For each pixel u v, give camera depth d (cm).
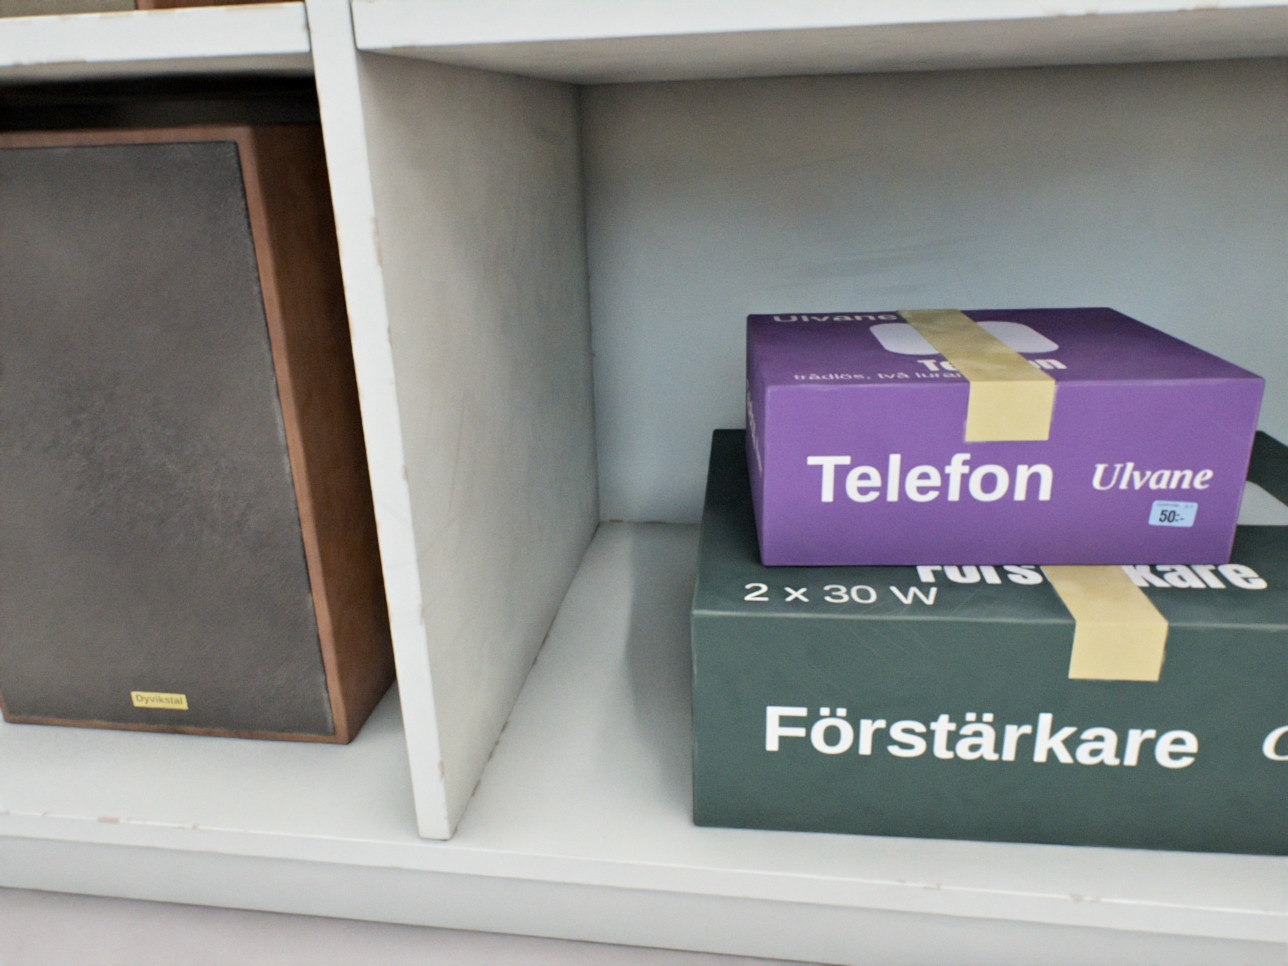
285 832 52.3
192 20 38.2
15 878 59.3
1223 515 48.8
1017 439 48.0
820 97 76.2
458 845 50.9
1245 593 47.0
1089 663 45.5
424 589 46.5
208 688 58.9
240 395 51.6
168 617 57.5
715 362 84.9
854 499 49.6
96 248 49.9
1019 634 45.5
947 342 55.3
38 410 53.8
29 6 46.9
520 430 63.0
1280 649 44.3
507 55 43.3
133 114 84.7
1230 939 48.1
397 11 37.0
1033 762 47.8
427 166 45.7
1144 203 75.5
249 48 38.3
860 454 48.7
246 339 50.5
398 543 45.2
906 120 75.9
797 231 80.0
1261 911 45.1
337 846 51.9
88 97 71.1
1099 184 75.5
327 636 56.5
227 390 51.7
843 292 81.2
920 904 47.6
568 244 75.7
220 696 59.0
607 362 86.3
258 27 38.0
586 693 64.1
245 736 60.1
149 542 55.8
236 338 50.5
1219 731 46.1
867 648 46.6
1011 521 49.5
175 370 51.7
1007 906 46.9
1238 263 76.0
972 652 46.1
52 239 50.1
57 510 56.0
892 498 49.5
